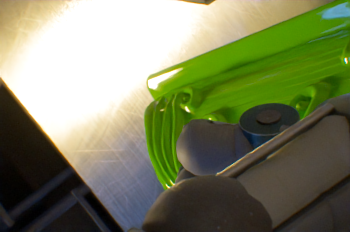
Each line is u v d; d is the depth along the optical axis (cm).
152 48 34.6
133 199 43.4
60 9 38.1
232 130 14.4
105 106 40.1
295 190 9.4
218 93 23.0
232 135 14.3
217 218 8.6
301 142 9.9
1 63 45.6
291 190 9.4
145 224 9.3
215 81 23.9
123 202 44.4
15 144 237.5
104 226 190.7
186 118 23.9
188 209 8.8
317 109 10.5
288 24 21.8
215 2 30.2
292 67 20.4
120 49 36.4
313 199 9.2
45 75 42.7
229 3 29.7
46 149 224.6
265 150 10.0
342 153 9.7
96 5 35.8
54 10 38.5
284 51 22.1
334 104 10.7
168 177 23.3
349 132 9.8
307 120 10.3
